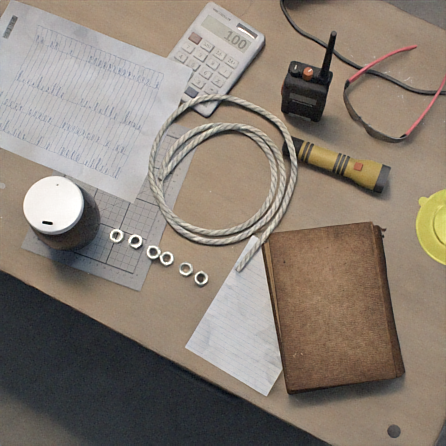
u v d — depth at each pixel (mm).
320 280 1074
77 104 1179
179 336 1111
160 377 1890
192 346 1108
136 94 1180
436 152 1155
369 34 1193
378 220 1137
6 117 1180
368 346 1057
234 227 1132
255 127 1169
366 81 1179
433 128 1162
